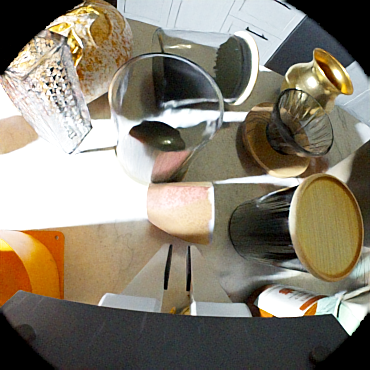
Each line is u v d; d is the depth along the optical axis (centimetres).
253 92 35.9
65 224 22.7
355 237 18.3
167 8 118.6
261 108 31.3
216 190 29.3
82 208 23.7
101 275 22.7
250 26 122.8
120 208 24.9
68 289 21.3
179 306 24.4
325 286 31.4
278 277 29.1
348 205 18.9
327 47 119.8
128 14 124.9
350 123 44.1
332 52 122.3
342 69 29.7
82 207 23.7
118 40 22.3
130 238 24.5
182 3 114.4
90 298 21.8
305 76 29.7
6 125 22.8
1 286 12.7
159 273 9.1
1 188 21.3
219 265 27.0
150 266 9.6
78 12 18.8
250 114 30.3
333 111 42.7
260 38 131.1
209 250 27.0
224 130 32.0
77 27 18.7
